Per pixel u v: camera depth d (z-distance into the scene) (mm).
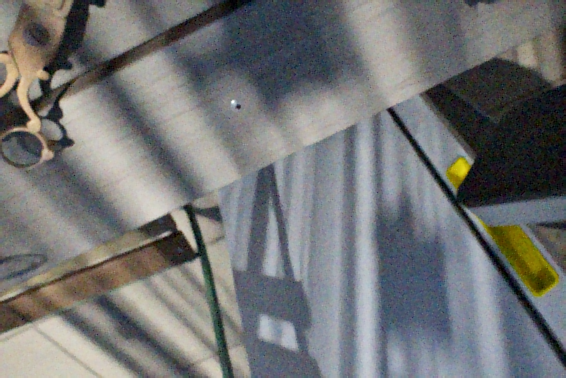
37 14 233
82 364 1545
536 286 526
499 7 292
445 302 596
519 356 508
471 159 645
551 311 501
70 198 311
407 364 605
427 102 761
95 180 307
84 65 265
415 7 282
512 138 90
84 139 290
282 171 983
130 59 276
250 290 915
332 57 290
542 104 88
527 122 89
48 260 335
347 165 834
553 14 302
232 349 1641
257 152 318
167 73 277
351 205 789
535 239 541
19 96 253
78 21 252
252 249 961
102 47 262
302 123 312
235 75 285
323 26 278
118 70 273
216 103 293
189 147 306
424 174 697
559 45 1209
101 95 277
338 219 801
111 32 258
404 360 610
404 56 299
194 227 767
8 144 283
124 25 258
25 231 319
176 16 260
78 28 254
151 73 275
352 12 277
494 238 575
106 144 294
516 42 308
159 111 289
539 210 77
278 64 286
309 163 922
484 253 582
